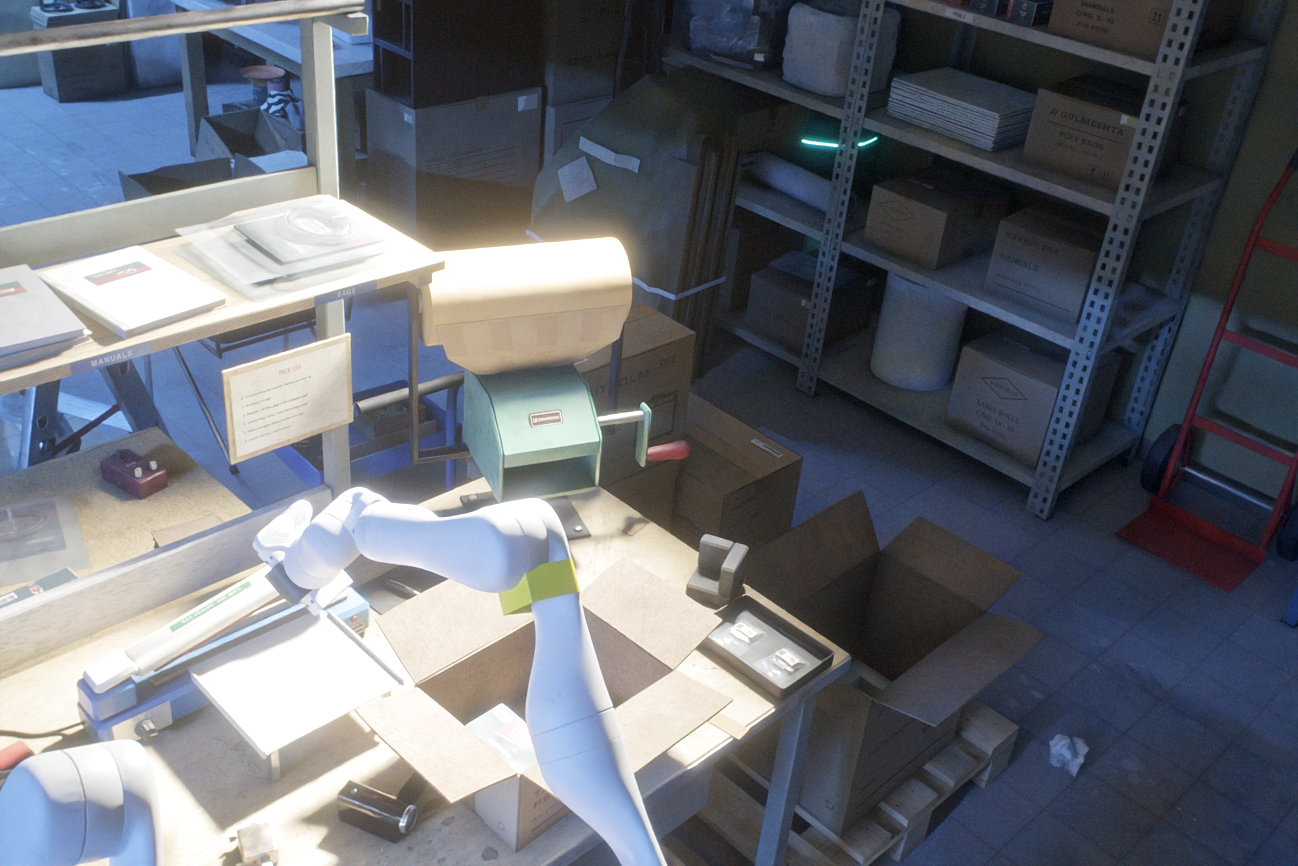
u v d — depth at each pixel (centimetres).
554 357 228.5
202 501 255.0
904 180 440.7
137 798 104.8
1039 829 307.0
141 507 251.8
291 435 216.6
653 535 243.5
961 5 387.2
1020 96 412.3
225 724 194.2
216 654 196.6
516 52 526.1
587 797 131.1
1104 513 425.5
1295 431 413.5
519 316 221.1
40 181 588.4
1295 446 415.0
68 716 193.2
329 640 201.1
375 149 530.5
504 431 221.6
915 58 471.0
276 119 581.0
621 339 239.5
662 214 438.7
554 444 223.7
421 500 400.0
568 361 231.4
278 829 178.5
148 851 104.7
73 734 190.3
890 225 434.6
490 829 181.3
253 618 203.9
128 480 253.4
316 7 177.1
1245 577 400.1
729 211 449.7
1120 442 441.8
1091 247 391.2
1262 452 396.5
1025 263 404.2
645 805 189.7
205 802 181.5
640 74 481.4
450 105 512.1
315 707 188.7
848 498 298.6
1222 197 406.9
